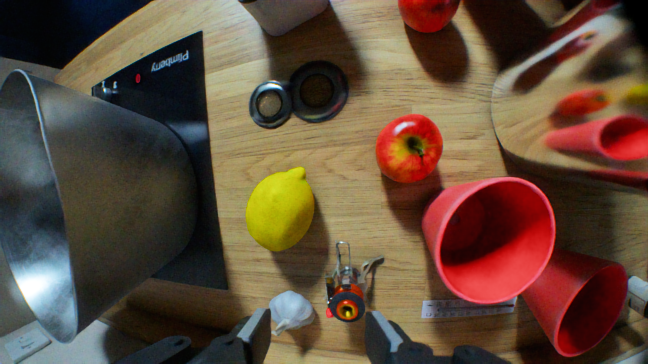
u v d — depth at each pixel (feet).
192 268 1.150
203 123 0.975
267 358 0.985
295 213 0.715
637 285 0.372
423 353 0.200
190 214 0.982
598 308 0.402
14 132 0.683
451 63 0.649
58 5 5.542
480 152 0.676
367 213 0.844
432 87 0.689
